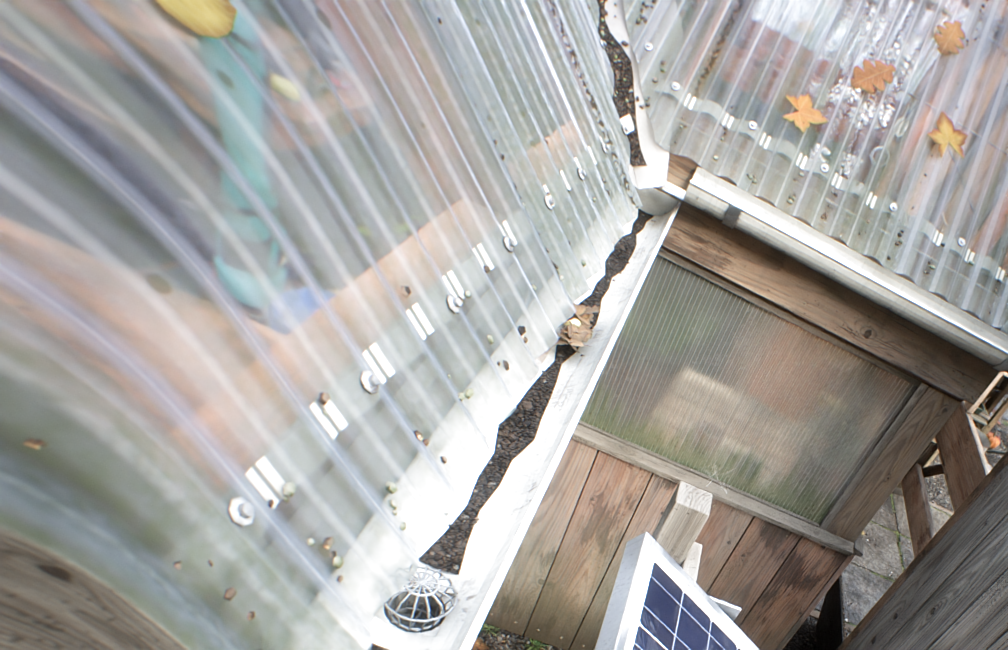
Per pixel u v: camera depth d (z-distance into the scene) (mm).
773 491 1830
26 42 361
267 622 388
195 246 391
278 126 449
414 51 643
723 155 1289
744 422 1703
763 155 1314
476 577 592
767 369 1614
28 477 298
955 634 1550
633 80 1248
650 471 1752
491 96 751
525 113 830
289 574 396
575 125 976
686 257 1433
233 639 363
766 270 1442
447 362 610
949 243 1414
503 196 747
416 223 603
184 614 331
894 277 1429
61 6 369
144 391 334
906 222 1396
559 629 2156
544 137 898
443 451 579
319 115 495
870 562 3358
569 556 1963
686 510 725
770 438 1729
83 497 312
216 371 380
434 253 622
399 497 518
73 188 338
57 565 308
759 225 1286
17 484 292
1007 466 1612
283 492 416
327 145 503
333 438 468
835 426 1701
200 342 372
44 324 308
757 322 1545
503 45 828
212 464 361
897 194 1375
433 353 595
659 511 1849
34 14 363
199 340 371
